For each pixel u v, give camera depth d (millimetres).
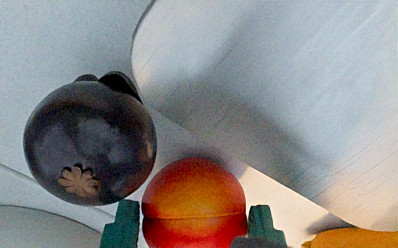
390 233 280
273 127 167
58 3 214
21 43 229
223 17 140
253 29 141
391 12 135
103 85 197
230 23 141
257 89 156
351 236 291
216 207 231
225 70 152
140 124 194
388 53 144
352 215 201
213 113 168
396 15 135
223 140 176
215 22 142
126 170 191
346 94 155
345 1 133
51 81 244
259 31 141
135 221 233
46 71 240
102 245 210
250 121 167
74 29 222
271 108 161
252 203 301
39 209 318
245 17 139
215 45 146
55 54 232
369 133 166
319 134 168
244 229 244
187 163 248
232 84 155
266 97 158
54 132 182
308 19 138
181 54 151
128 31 221
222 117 169
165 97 164
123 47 227
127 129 188
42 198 310
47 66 238
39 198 310
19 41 228
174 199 232
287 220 310
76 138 180
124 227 222
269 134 171
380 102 157
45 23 221
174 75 157
